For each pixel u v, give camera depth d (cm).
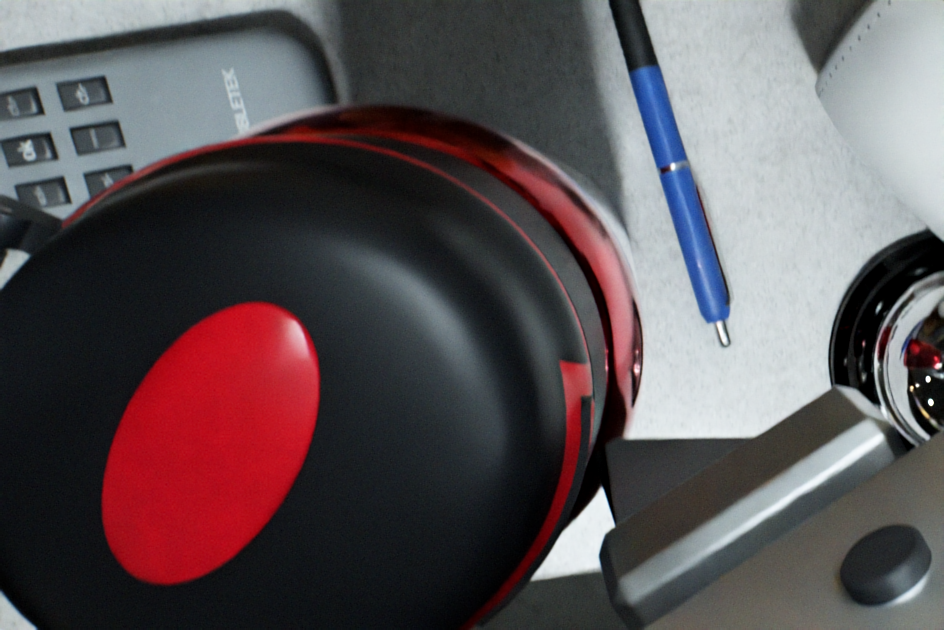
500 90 34.0
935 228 32.1
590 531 35.9
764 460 9.4
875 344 35.7
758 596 7.8
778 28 35.8
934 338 33.8
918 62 28.6
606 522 36.0
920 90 28.9
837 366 36.7
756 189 36.1
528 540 11.4
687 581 8.8
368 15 32.9
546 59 34.2
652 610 8.8
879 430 9.2
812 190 36.6
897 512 7.9
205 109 30.7
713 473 9.6
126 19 31.5
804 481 9.0
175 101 30.5
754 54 35.7
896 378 34.6
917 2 28.4
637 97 34.3
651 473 12.2
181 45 30.5
